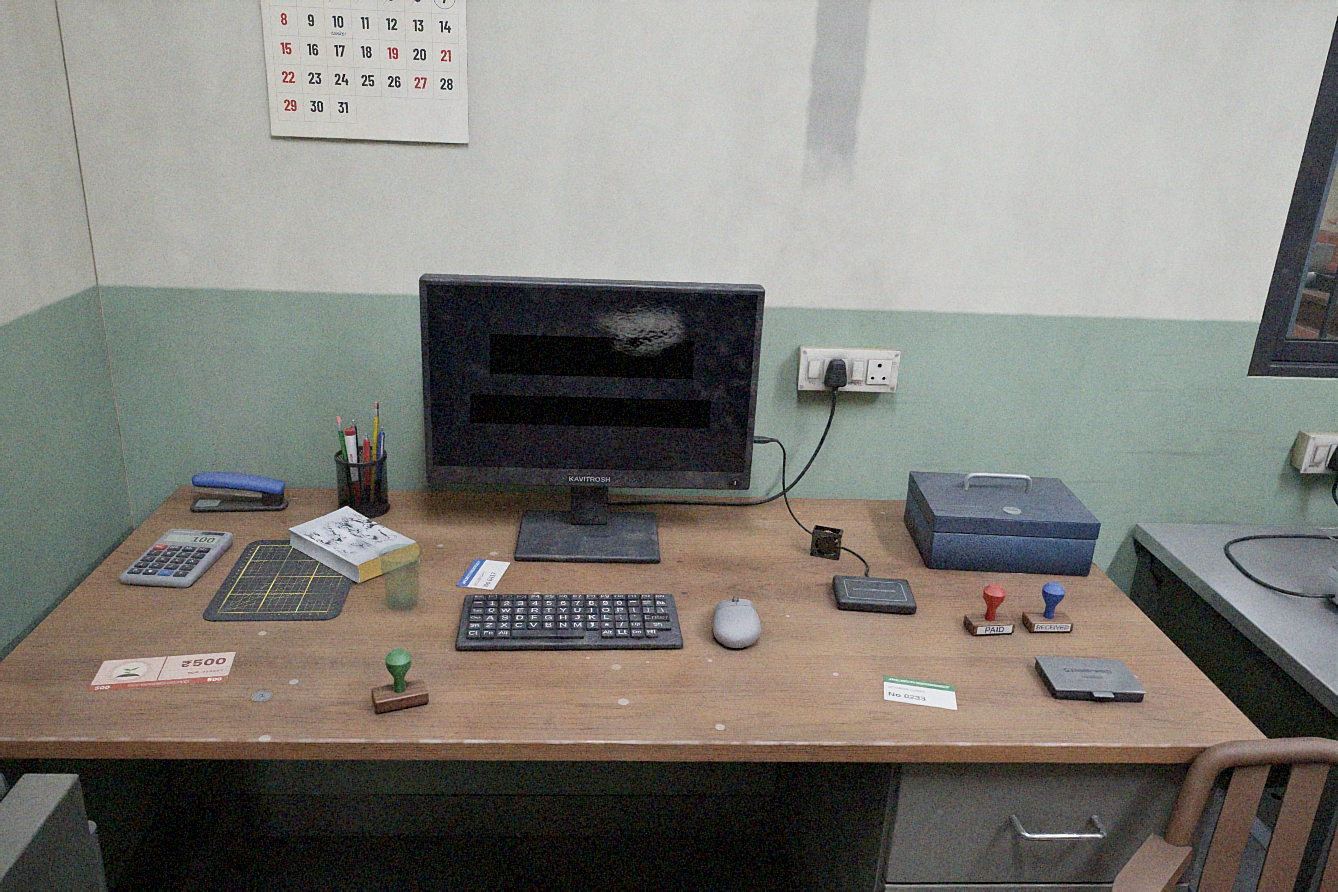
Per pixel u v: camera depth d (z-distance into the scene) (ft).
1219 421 5.938
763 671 4.160
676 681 4.064
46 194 4.851
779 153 5.292
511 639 4.234
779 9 5.052
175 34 4.958
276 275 5.382
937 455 5.925
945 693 4.059
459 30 4.988
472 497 5.697
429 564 4.917
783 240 5.449
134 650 4.106
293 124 5.098
